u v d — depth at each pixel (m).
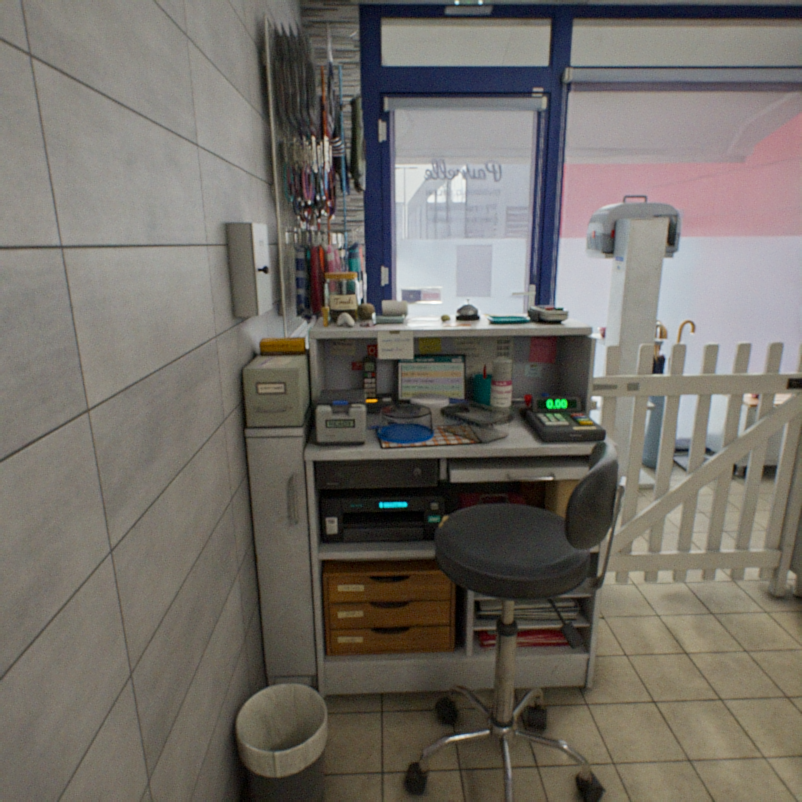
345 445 1.585
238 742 1.334
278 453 1.562
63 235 0.683
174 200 1.059
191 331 1.141
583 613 1.806
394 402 2.007
